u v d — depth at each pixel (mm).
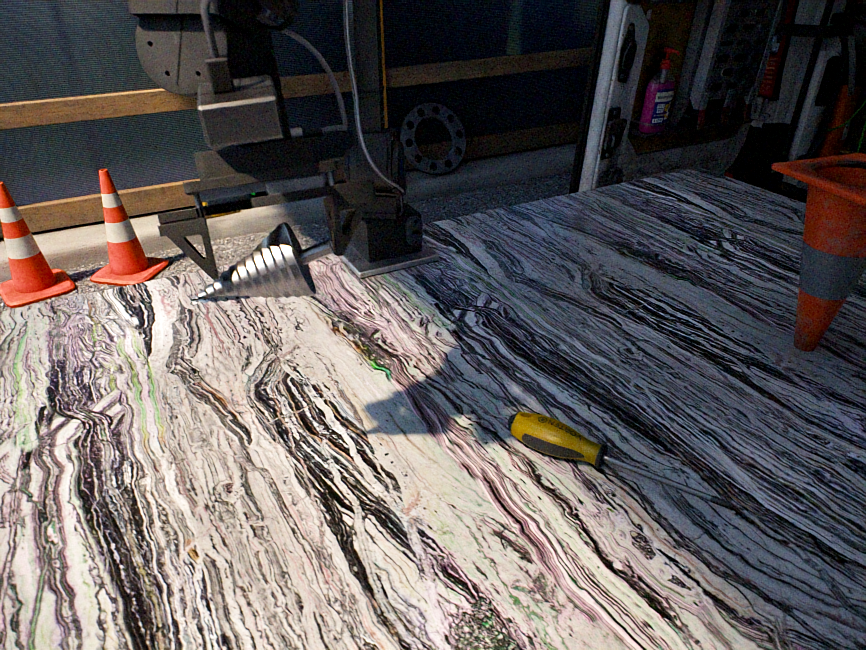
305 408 739
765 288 978
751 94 2244
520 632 499
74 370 809
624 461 660
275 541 577
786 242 1122
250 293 490
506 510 605
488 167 4122
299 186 458
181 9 371
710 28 2044
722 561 554
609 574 544
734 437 690
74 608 521
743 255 1078
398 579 541
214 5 368
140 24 383
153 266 3098
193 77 387
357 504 613
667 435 694
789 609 514
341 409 737
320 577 544
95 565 557
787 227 1179
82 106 3087
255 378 790
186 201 3511
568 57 4224
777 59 2449
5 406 748
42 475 651
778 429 700
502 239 1145
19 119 2995
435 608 518
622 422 713
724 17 2006
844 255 734
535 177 4223
